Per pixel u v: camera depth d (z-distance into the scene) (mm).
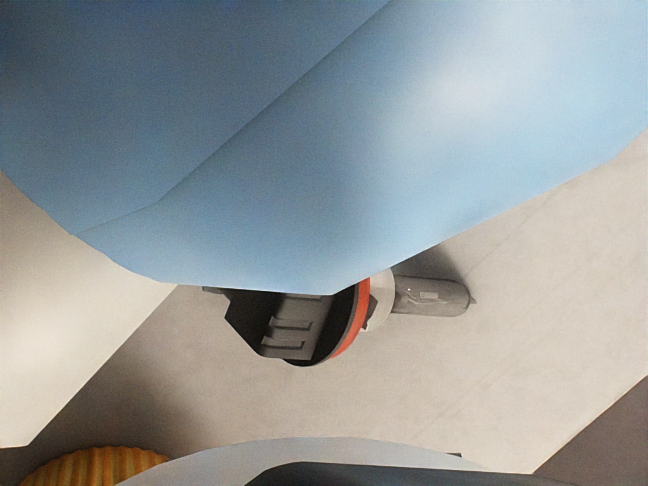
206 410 356
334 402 359
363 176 215
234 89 203
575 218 348
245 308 316
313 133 208
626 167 344
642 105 224
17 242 237
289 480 139
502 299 354
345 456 175
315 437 183
